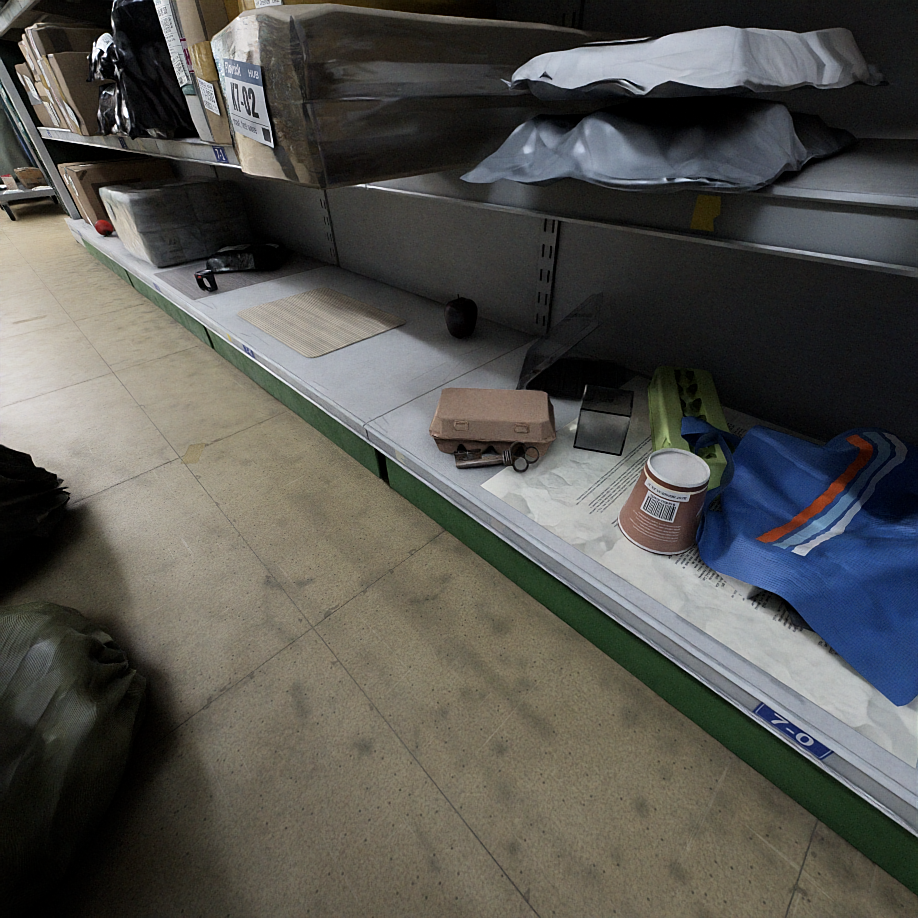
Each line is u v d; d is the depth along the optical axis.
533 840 0.480
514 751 0.546
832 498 0.492
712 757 0.535
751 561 0.470
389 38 0.331
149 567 0.781
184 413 1.171
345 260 1.543
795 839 0.475
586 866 0.463
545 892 0.449
